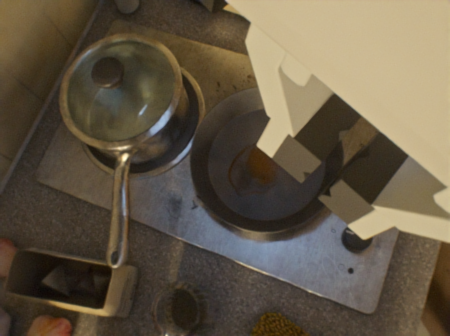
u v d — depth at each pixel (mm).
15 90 617
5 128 623
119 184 536
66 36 681
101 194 624
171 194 610
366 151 97
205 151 601
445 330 1331
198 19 700
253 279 567
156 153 599
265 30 63
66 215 628
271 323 530
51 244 617
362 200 92
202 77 660
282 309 551
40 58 643
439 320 1342
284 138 97
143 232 605
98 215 621
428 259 547
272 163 591
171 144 606
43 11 618
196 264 582
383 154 96
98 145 546
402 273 546
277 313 551
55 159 650
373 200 92
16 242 625
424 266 545
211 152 607
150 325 566
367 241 532
